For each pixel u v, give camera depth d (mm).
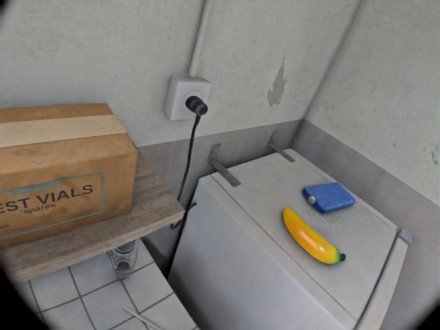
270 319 500
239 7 458
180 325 492
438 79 656
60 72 309
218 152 703
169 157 568
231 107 623
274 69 659
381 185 824
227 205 560
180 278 782
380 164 819
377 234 636
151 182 383
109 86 373
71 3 272
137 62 383
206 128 602
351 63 841
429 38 653
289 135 1008
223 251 584
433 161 696
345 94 875
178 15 384
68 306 440
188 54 442
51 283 465
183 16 391
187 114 482
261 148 891
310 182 769
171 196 371
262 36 551
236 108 641
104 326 436
